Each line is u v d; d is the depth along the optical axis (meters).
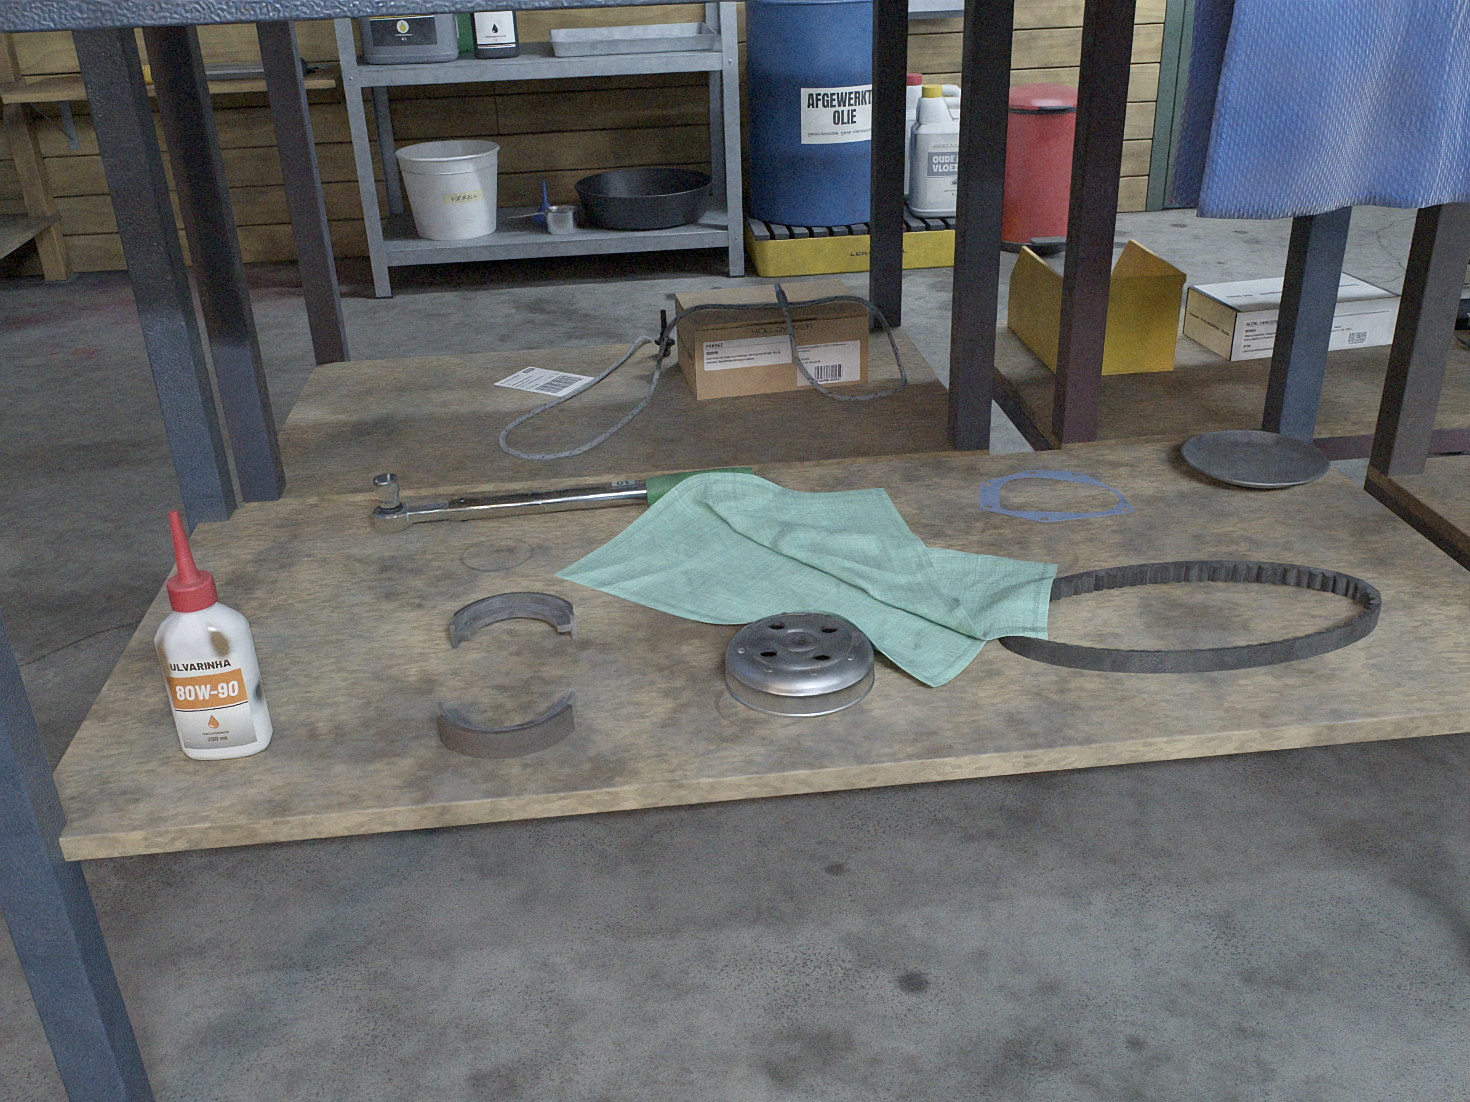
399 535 1.282
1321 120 0.650
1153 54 3.443
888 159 1.815
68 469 2.241
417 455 1.544
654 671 1.049
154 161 1.183
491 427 1.615
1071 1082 1.054
